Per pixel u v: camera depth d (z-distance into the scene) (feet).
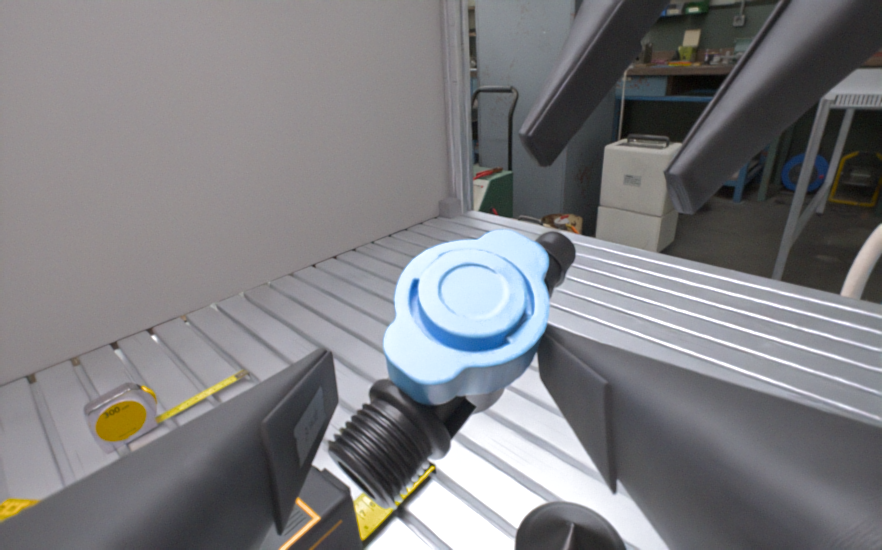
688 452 0.170
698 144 0.314
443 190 3.409
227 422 0.226
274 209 2.483
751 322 1.948
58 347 1.941
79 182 1.850
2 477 1.464
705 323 1.960
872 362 1.674
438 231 3.144
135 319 2.127
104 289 2.007
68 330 1.951
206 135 2.145
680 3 11.746
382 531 1.184
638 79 11.046
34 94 1.689
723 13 11.242
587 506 1.216
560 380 0.319
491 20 7.786
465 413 0.362
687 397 0.196
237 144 2.256
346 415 1.576
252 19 2.160
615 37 0.434
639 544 1.117
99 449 1.497
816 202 8.176
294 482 0.259
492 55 8.007
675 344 1.838
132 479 0.173
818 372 1.642
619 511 1.198
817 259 7.726
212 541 0.173
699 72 10.044
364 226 2.959
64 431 1.581
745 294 2.160
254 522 0.211
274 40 2.257
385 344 0.306
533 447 1.405
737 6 11.009
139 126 1.947
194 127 2.100
